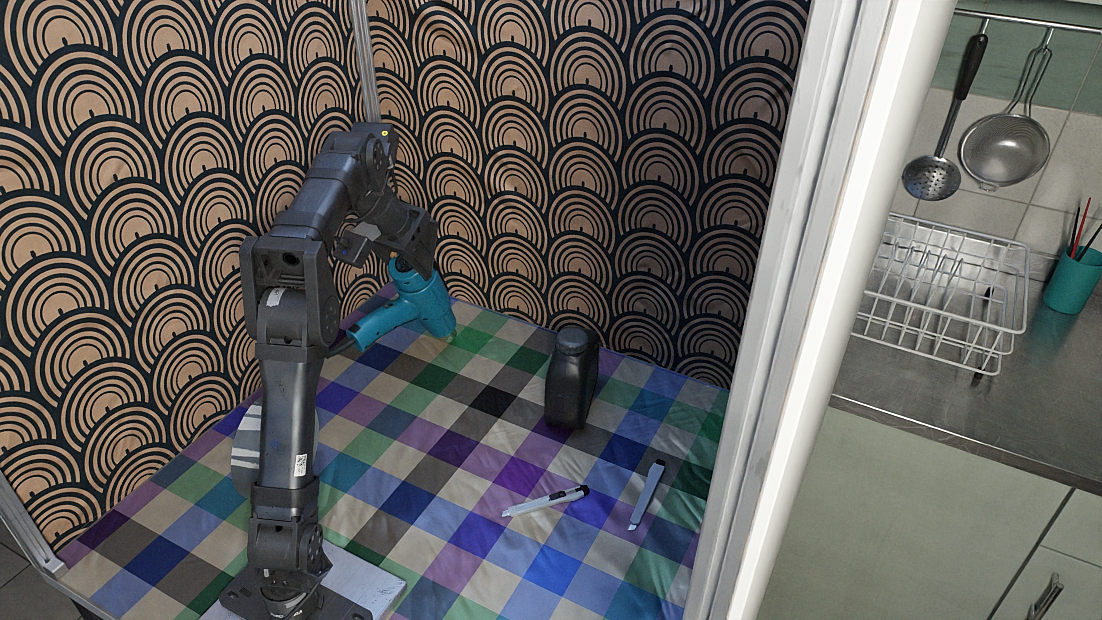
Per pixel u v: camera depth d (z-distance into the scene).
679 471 1.146
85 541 1.034
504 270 1.387
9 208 0.836
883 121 0.204
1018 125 1.419
